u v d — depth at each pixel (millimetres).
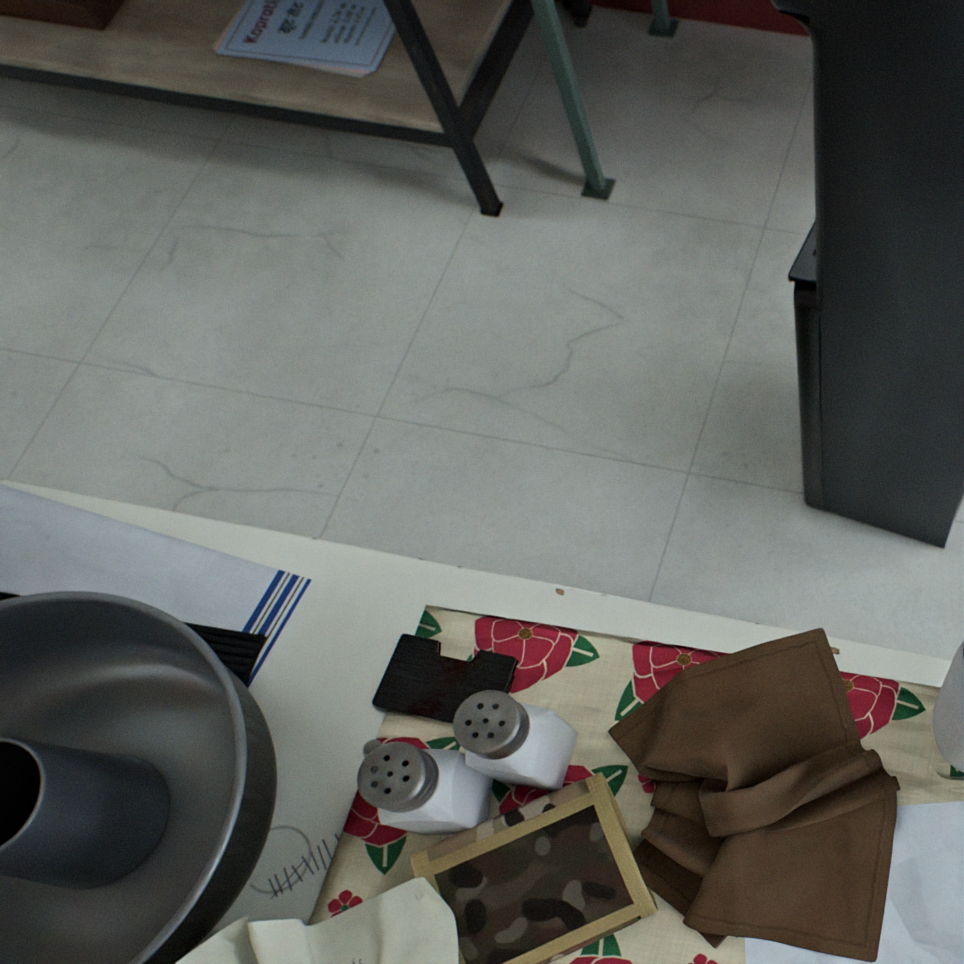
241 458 1522
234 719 503
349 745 578
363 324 1625
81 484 1501
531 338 1616
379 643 604
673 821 559
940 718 516
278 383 1577
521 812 537
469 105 1574
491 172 1761
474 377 1585
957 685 461
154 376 1581
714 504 1495
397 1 1327
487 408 1561
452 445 1534
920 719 586
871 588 1441
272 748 547
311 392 1571
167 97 1600
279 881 547
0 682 567
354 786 569
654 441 1539
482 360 1598
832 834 548
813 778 550
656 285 1662
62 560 624
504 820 535
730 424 1552
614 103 1831
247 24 1613
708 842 554
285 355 1599
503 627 608
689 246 1696
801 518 1487
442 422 1550
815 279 1022
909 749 578
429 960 503
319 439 1536
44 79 1619
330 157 1773
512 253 1687
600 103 1831
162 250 1685
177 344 1606
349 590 618
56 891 536
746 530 1478
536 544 1466
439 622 609
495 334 1619
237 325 1623
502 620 610
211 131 1796
